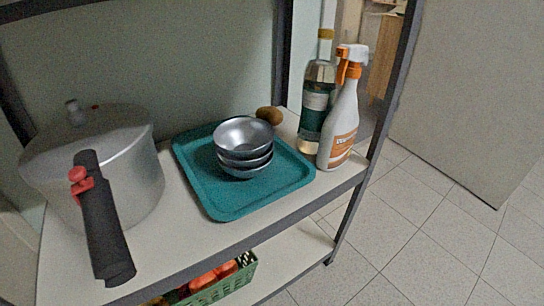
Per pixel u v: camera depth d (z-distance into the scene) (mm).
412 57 1233
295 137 611
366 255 830
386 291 705
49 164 254
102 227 192
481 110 933
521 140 788
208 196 423
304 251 733
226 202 421
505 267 701
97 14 376
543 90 655
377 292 705
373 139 504
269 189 450
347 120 433
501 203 924
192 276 334
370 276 757
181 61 533
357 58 371
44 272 278
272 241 766
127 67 467
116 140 304
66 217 305
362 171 499
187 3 467
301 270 678
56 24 340
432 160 1265
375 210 1015
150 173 378
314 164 520
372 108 1927
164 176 457
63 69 388
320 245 751
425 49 1106
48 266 287
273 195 413
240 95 685
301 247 746
